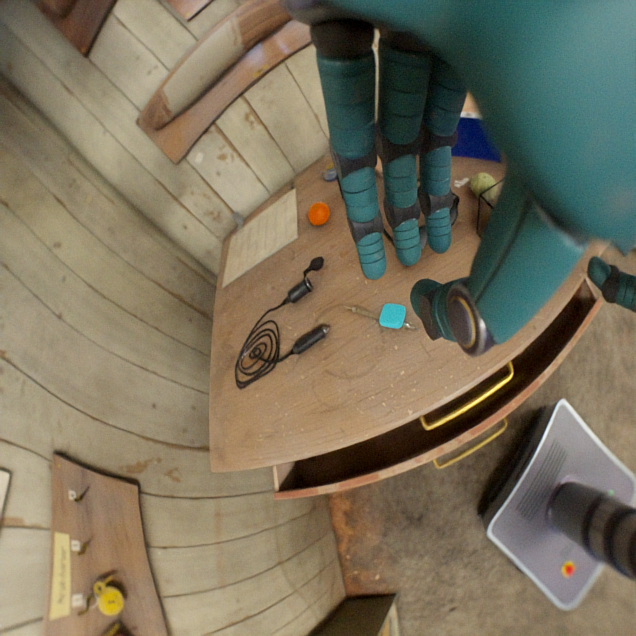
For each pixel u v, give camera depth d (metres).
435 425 0.326
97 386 0.332
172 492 0.397
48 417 0.159
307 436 0.325
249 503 0.593
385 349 0.315
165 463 0.424
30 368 0.142
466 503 0.619
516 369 0.374
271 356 0.433
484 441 0.348
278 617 0.343
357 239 0.173
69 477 0.146
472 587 0.321
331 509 0.947
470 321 0.083
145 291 0.573
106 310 0.422
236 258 0.670
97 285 0.408
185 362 0.632
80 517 0.120
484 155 0.314
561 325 0.303
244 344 0.482
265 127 0.566
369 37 0.055
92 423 0.281
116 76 0.245
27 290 0.160
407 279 0.338
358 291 0.382
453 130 0.109
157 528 0.297
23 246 0.144
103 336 0.393
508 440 0.621
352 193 0.147
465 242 0.299
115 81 0.256
